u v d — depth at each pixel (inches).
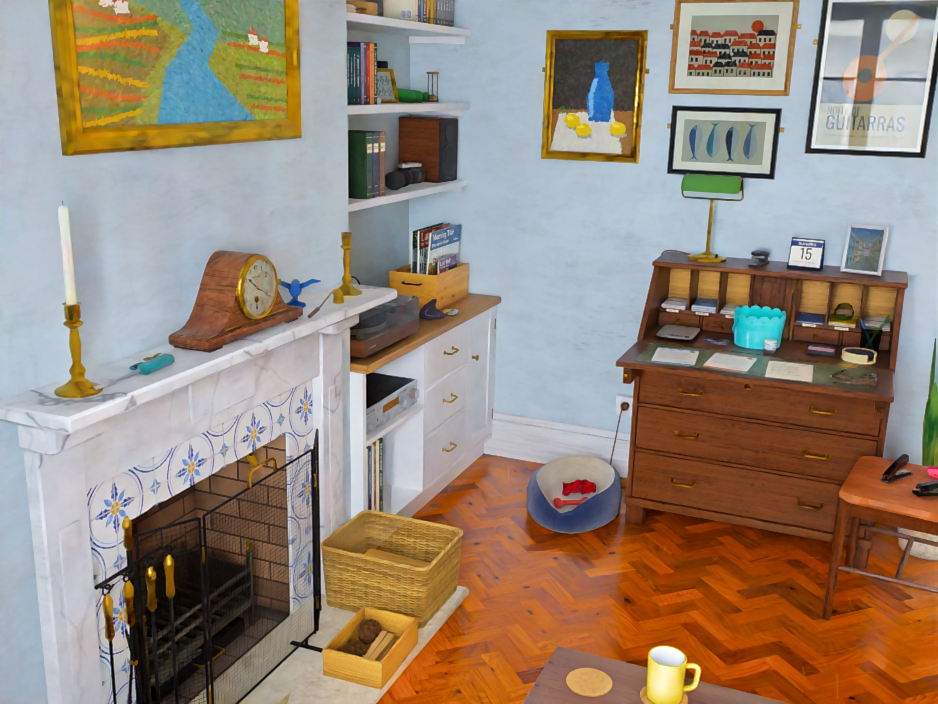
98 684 90.96
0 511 79.95
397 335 140.19
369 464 138.30
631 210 162.14
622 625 126.01
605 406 172.11
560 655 88.82
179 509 123.72
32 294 80.16
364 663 109.51
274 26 105.81
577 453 175.55
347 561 122.91
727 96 152.18
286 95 109.45
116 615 93.79
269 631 120.84
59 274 82.53
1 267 77.01
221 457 106.19
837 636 124.88
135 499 94.17
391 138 168.12
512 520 155.28
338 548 128.68
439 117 169.14
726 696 83.54
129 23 86.10
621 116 158.91
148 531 91.40
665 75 155.01
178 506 123.45
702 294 159.62
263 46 104.43
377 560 120.89
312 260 119.27
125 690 96.43
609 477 159.34
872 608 131.84
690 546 148.05
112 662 84.58
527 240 170.43
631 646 121.38
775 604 132.14
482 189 171.43
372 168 140.96
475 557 142.95
